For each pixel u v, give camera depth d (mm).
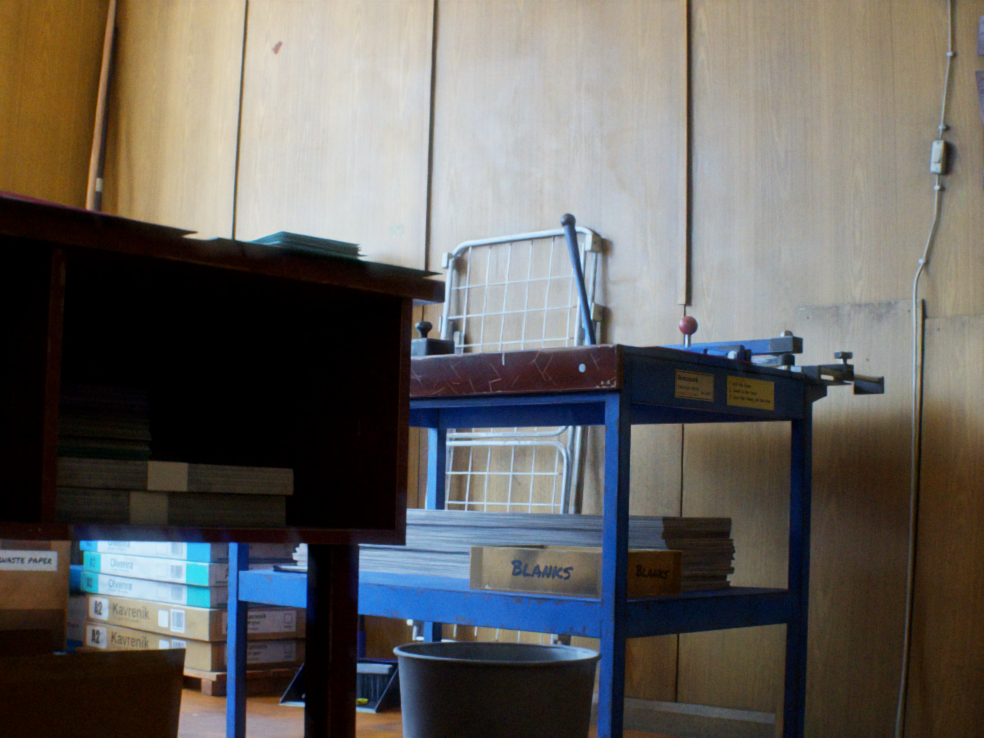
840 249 3107
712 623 2506
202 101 4667
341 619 1733
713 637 3248
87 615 4097
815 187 3158
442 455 3373
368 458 1779
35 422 1418
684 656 3295
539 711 1928
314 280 1636
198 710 3423
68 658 1711
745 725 3153
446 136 3916
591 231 3547
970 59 2925
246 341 1952
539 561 2478
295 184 4316
